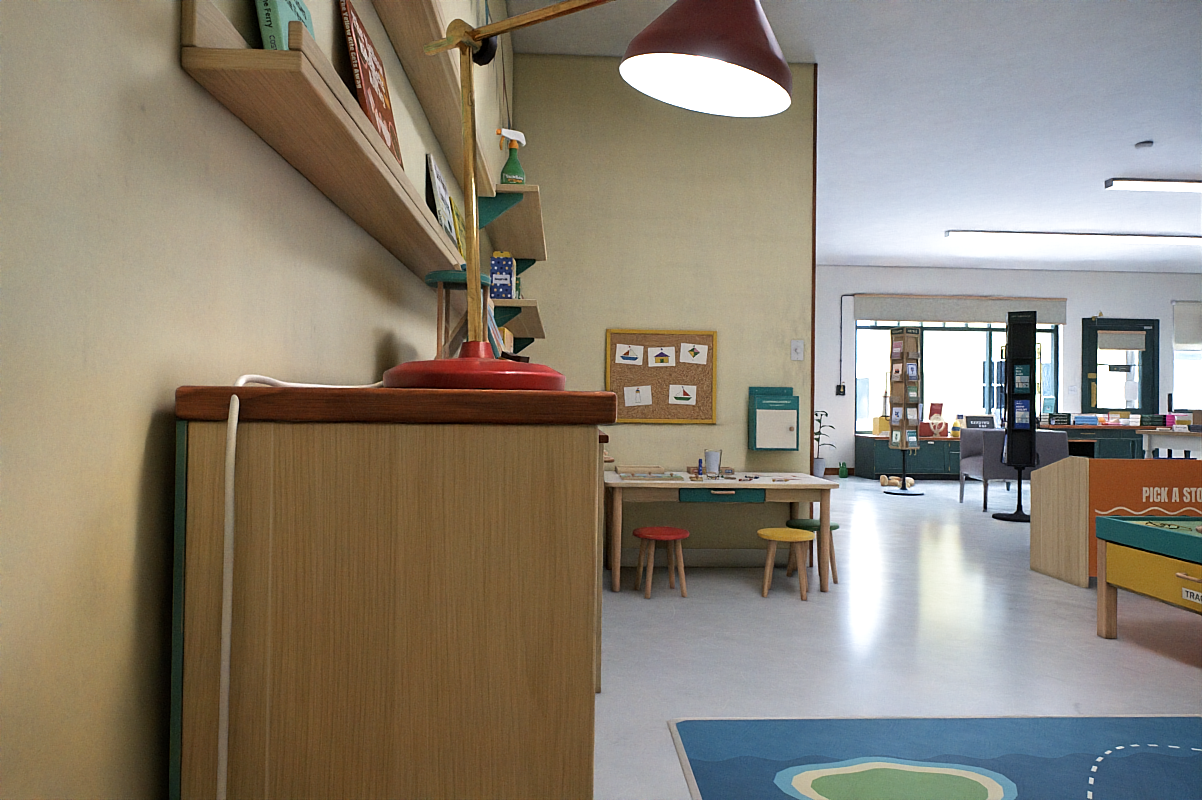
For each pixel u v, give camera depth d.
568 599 0.597
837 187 6.827
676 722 2.167
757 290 4.355
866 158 6.029
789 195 4.370
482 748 0.592
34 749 0.454
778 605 3.489
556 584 0.596
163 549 0.597
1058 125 5.284
